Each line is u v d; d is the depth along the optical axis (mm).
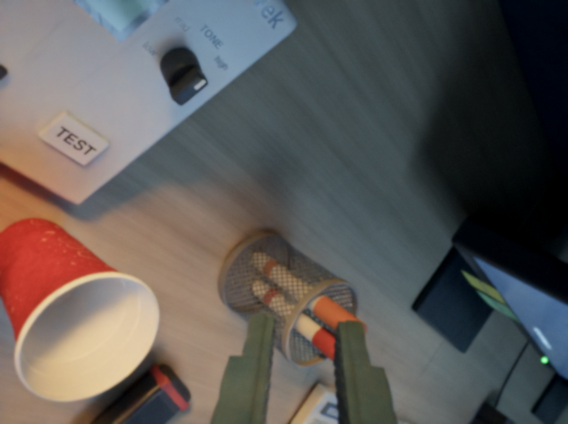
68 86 312
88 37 297
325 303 462
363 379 212
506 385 1151
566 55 634
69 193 362
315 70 494
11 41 285
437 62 598
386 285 707
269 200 519
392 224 662
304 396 686
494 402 1145
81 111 325
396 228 671
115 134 344
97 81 316
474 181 745
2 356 409
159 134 355
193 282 499
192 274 495
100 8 288
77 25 291
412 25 551
